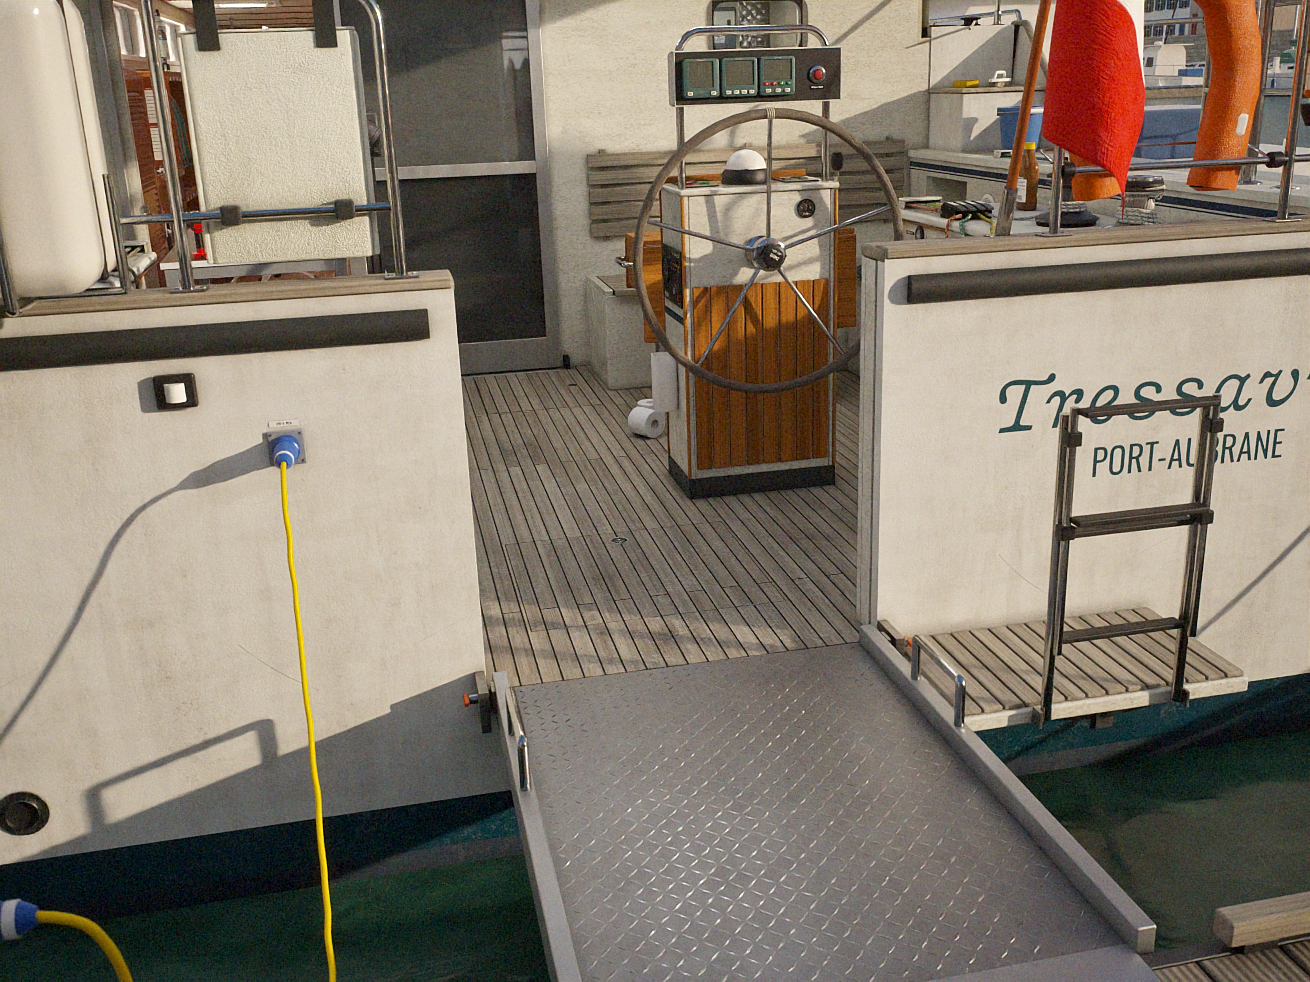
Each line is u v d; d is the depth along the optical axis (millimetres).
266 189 2518
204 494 2635
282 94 2472
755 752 2602
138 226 5549
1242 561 3277
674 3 5772
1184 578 2725
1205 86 4631
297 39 2449
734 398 4093
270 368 2589
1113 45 2376
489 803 2999
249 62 2443
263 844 2900
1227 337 3069
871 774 2506
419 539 2768
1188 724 3397
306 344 2572
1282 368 3130
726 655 3041
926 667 2945
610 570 3590
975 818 2348
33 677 2669
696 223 3904
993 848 2256
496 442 4906
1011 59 6196
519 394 5646
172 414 2573
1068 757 3340
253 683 2781
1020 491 3068
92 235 2192
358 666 2823
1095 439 3072
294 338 2557
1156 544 3202
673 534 3856
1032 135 5664
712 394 4076
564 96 5786
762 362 4087
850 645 3071
